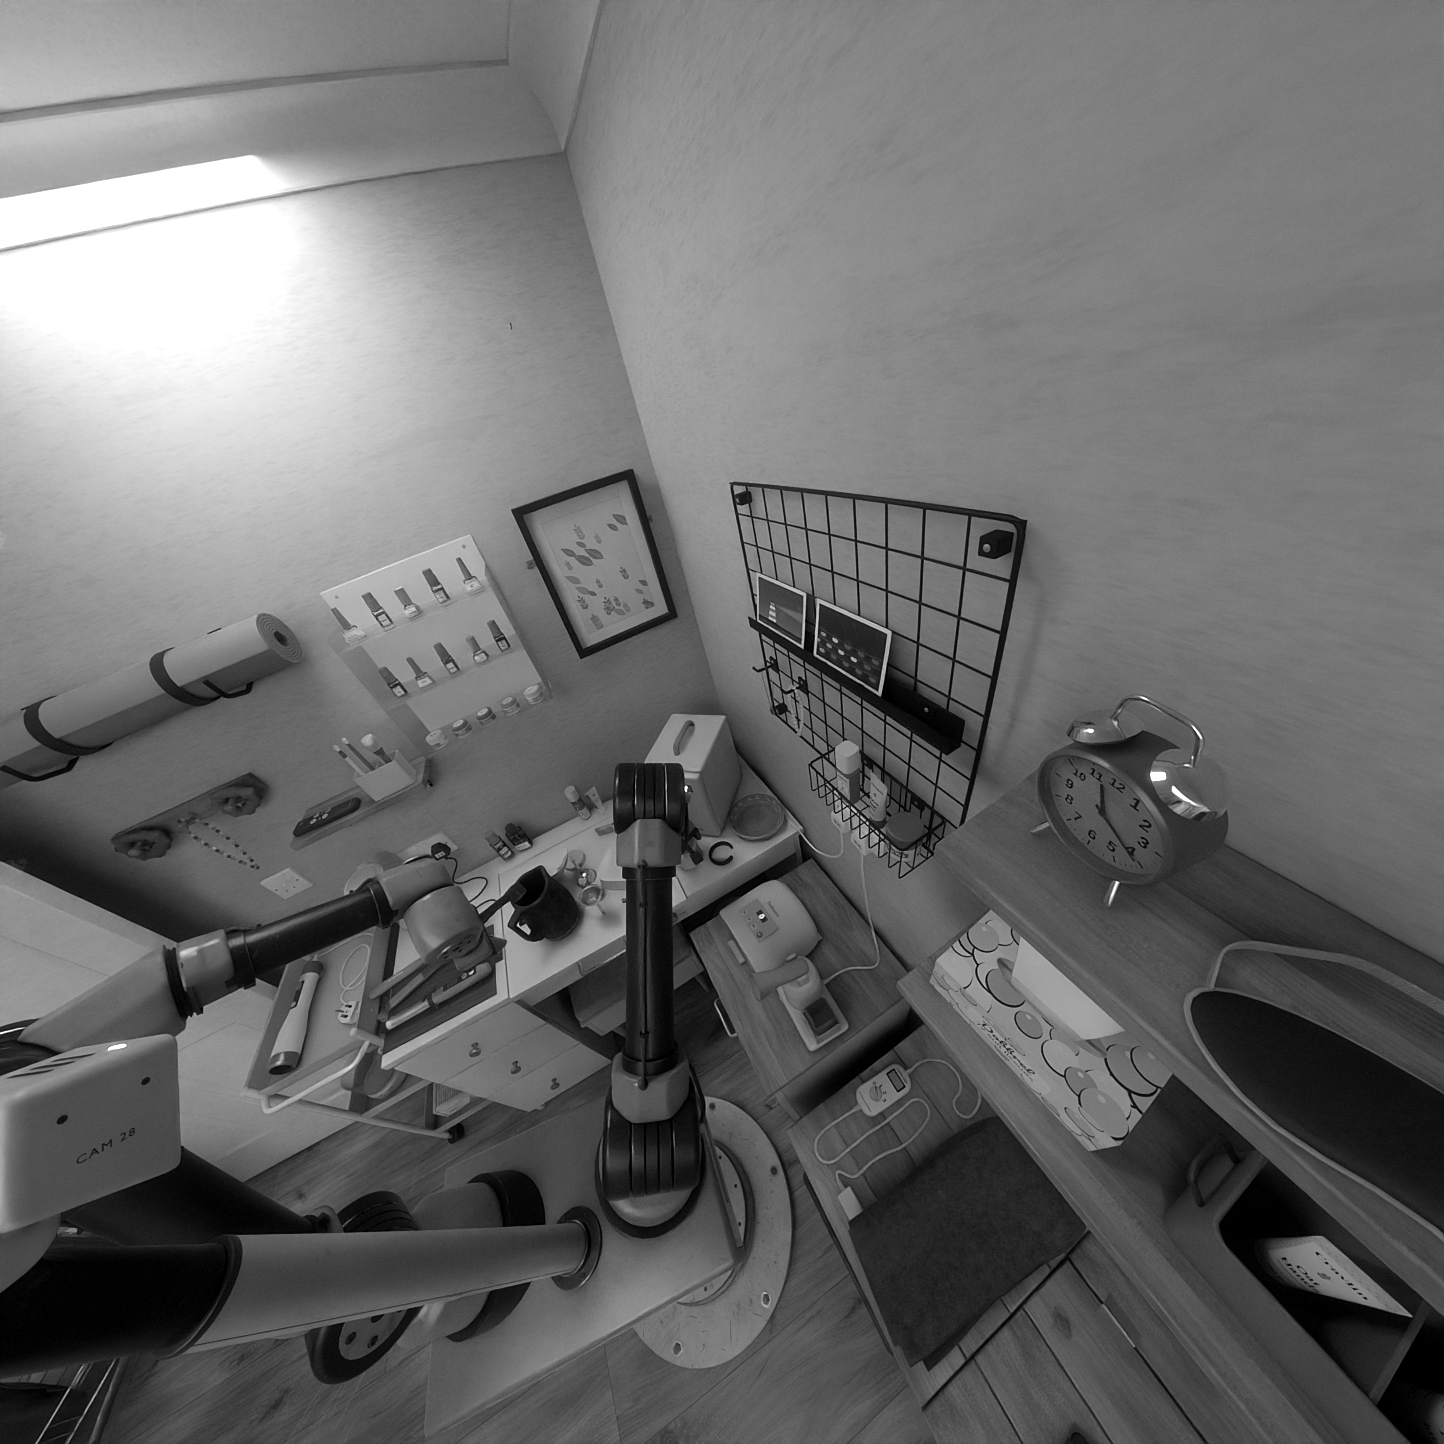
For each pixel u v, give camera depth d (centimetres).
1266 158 15.6
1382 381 15.8
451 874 131.4
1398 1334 22.8
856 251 33.6
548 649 112.1
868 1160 82.4
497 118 61.1
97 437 59.2
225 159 51.7
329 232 60.5
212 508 69.5
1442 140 12.5
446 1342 52.7
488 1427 87.7
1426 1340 24.5
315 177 56.7
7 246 47.3
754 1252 100.2
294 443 70.8
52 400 55.4
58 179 46.1
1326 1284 24.5
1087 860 28.7
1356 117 13.6
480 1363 50.8
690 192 46.9
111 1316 19.2
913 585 46.5
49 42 36.1
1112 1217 33.5
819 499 53.8
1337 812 22.8
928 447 36.9
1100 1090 35.4
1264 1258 27.9
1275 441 19.2
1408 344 14.9
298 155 54.6
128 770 80.7
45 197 46.6
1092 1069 36.6
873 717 66.0
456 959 62.1
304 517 76.4
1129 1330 59.1
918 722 49.4
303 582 81.0
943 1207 71.6
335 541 80.4
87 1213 31.5
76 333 53.6
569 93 56.8
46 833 78.4
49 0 33.3
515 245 71.2
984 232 25.5
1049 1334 60.8
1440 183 12.9
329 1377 39.9
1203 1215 28.7
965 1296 64.3
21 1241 17.1
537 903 97.2
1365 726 20.4
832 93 28.9
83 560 64.5
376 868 107.2
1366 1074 18.1
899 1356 62.6
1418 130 12.8
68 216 48.3
